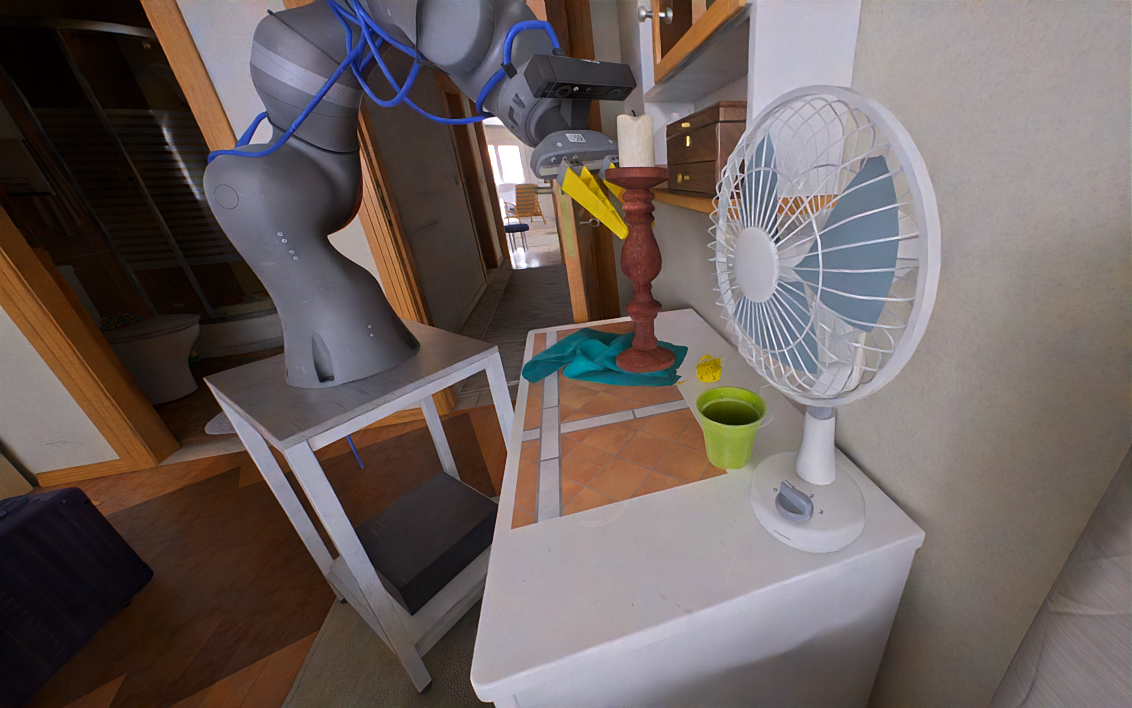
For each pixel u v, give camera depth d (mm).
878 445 484
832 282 331
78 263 2228
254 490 1523
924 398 408
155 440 1685
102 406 1543
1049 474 305
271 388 750
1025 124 287
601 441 567
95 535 1052
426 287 2509
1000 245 315
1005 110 298
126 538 1334
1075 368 279
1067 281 276
